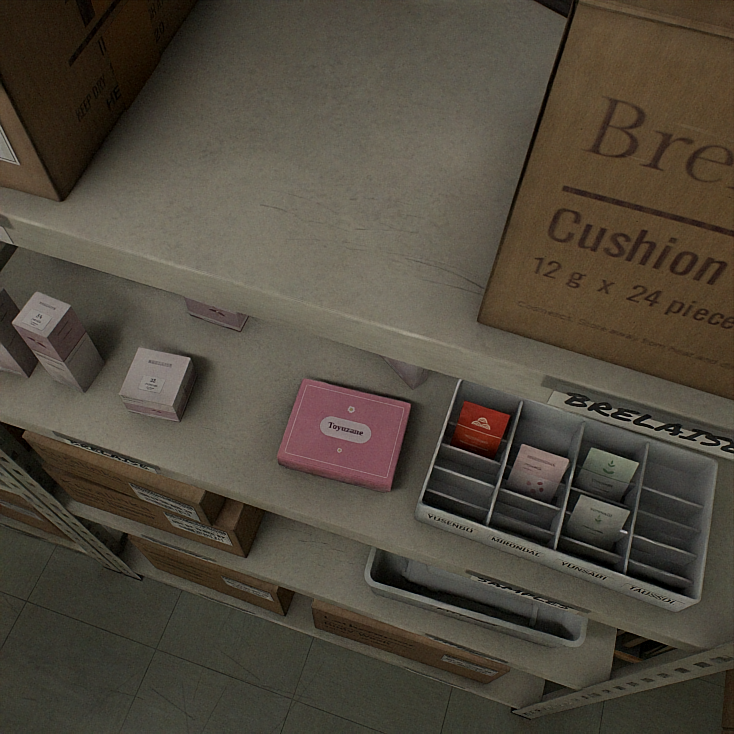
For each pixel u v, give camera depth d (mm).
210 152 446
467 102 473
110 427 789
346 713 1474
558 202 298
